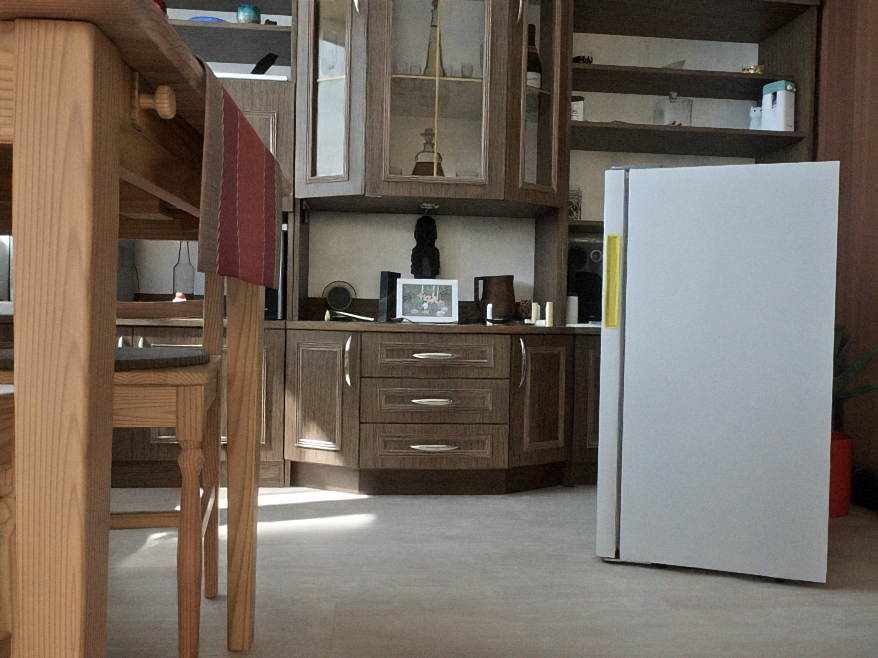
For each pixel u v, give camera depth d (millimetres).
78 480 466
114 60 495
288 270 2234
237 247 703
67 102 458
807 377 1384
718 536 1437
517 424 2035
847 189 2254
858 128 2208
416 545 1603
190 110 662
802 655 1112
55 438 464
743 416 1420
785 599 1336
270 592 1317
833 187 1366
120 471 2061
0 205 1060
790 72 2503
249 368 1071
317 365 2032
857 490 2003
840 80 2299
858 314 2192
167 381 888
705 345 1439
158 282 2520
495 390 2014
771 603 1315
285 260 2368
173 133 656
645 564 1510
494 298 2463
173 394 911
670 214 1456
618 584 1393
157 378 885
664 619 1235
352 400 1984
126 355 987
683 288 1450
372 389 1980
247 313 1068
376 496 2026
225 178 656
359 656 1078
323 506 1910
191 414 908
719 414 1433
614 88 2611
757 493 1414
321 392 2027
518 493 2095
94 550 484
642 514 1480
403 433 1991
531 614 1244
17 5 439
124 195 965
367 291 2594
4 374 853
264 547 1567
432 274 2513
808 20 2404
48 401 463
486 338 2008
